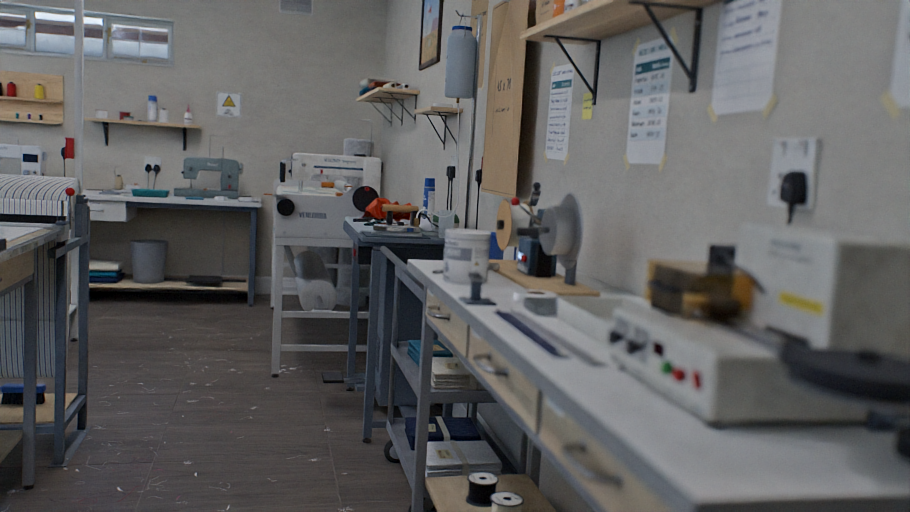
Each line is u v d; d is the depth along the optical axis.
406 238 3.338
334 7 6.580
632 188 2.091
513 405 1.532
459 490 2.395
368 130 6.758
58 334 2.984
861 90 1.302
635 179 2.076
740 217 1.614
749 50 1.603
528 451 2.824
